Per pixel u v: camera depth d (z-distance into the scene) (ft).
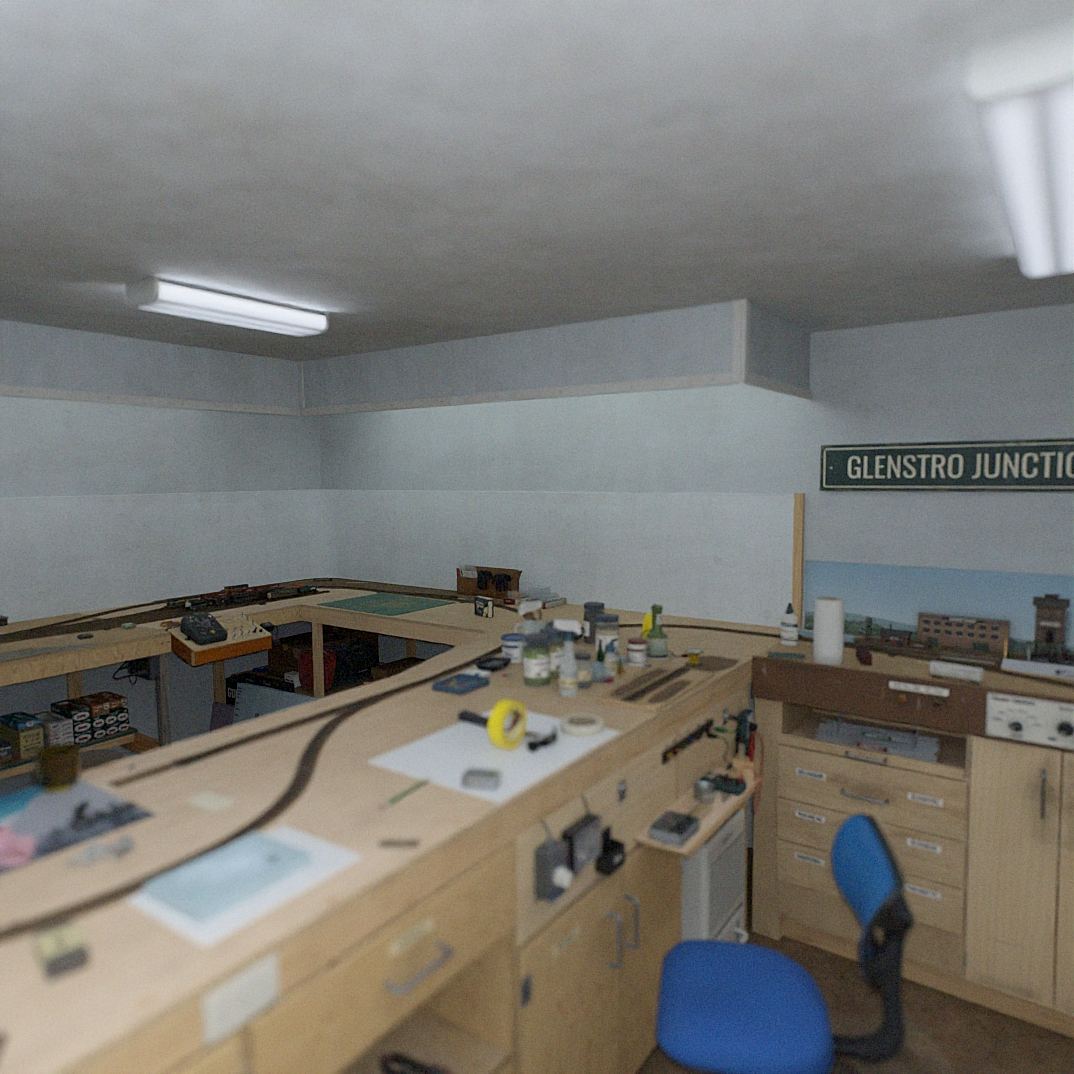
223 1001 3.468
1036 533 9.145
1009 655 9.199
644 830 6.887
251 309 8.062
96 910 3.978
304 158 4.545
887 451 9.951
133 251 6.427
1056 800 7.534
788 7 3.118
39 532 12.045
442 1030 5.597
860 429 10.180
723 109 3.973
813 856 8.938
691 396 11.513
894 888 4.871
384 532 15.421
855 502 10.279
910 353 9.778
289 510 15.815
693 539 11.577
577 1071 6.011
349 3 3.065
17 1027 3.165
